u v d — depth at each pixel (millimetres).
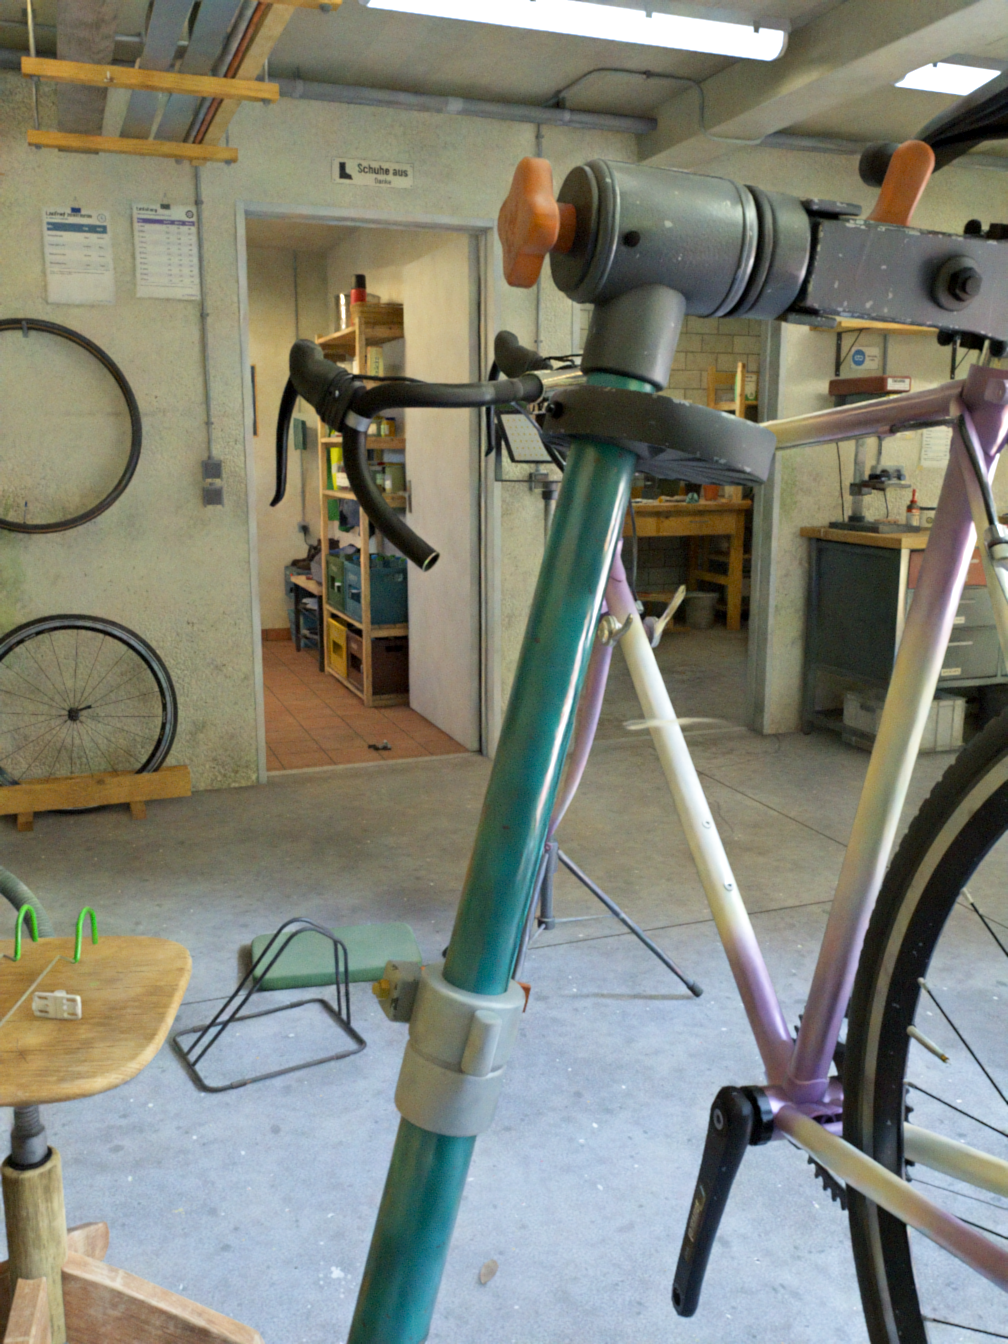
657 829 3867
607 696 5905
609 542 624
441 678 5128
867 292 638
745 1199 1973
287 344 7263
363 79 3976
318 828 3872
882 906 790
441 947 2959
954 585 748
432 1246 652
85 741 4125
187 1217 1925
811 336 4861
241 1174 2039
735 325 8327
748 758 4743
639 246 587
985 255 650
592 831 3847
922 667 768
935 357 5096
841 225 620
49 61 2773
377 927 2994
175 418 4037
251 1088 2311
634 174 589
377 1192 1990
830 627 4945
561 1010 2631
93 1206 1953
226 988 2734
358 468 1139
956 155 774
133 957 1596
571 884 3383
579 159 4375
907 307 649
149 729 4195
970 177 4993
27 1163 1484
